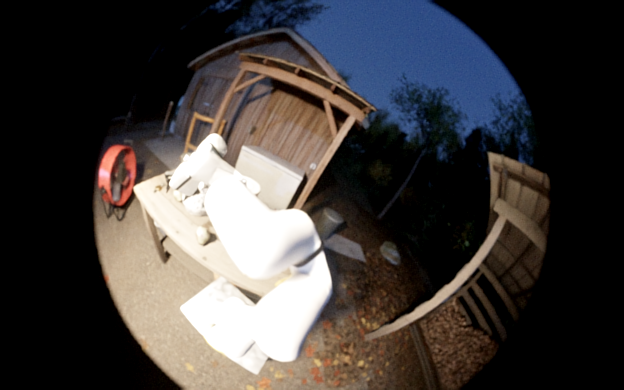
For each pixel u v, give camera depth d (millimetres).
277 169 2000
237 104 1946
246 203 144
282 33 1085
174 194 394
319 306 157
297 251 158
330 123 1432
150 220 325
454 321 789
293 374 407
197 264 643
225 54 1129
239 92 1815
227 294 434
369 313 1385
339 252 2400
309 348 709
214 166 218
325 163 1625
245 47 1171
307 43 1274
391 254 3278
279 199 2219
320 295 171
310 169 2713
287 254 139
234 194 148
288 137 2404
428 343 870
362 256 2707
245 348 122
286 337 89
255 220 130
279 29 914
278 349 76
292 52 1491
